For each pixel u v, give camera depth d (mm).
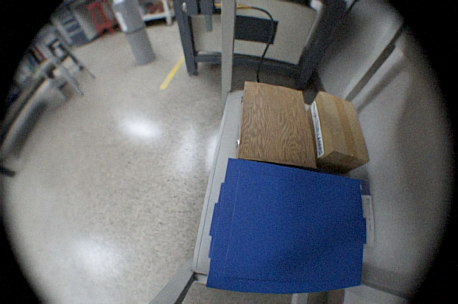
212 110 858
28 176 651
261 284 231
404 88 276
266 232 269
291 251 253
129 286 478
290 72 837
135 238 572
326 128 438
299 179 315
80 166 702
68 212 586
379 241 335
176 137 780
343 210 283
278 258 249
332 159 434
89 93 984
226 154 530
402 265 217
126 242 560
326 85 824
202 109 861
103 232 567
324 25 488
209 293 494
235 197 299
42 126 857
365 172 477
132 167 708
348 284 216
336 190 302
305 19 544
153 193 659
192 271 378
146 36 911
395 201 311
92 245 534
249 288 228
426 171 213
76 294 411
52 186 638
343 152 386
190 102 885
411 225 233
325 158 440
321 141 464
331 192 300
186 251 564
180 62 1090
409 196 261
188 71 952
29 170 672
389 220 319
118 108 882
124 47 1338
